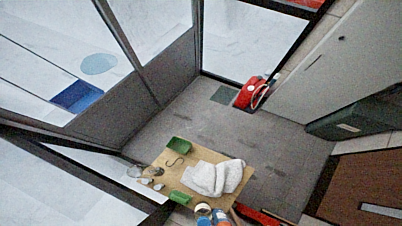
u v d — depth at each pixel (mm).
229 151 1478
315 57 889
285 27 2148
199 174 593
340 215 993
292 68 1232
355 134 1258
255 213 945
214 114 1621
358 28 689
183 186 597
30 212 1203
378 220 800
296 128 1581
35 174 1366
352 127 1193
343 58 830
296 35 2093
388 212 800
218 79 1753
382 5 595
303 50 1064
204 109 1641
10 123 599
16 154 1427
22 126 639
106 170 1391
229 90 1734
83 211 1267
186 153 608
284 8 876
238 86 1717
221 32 2041
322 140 1538
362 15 644
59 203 1285
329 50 823
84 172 503
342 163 1273
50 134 761
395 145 998
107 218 515
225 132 1549
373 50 741
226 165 610
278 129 1573
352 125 1172
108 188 487
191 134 1534
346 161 1250
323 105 1210
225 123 1586
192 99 1684
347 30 712
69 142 886
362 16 647
